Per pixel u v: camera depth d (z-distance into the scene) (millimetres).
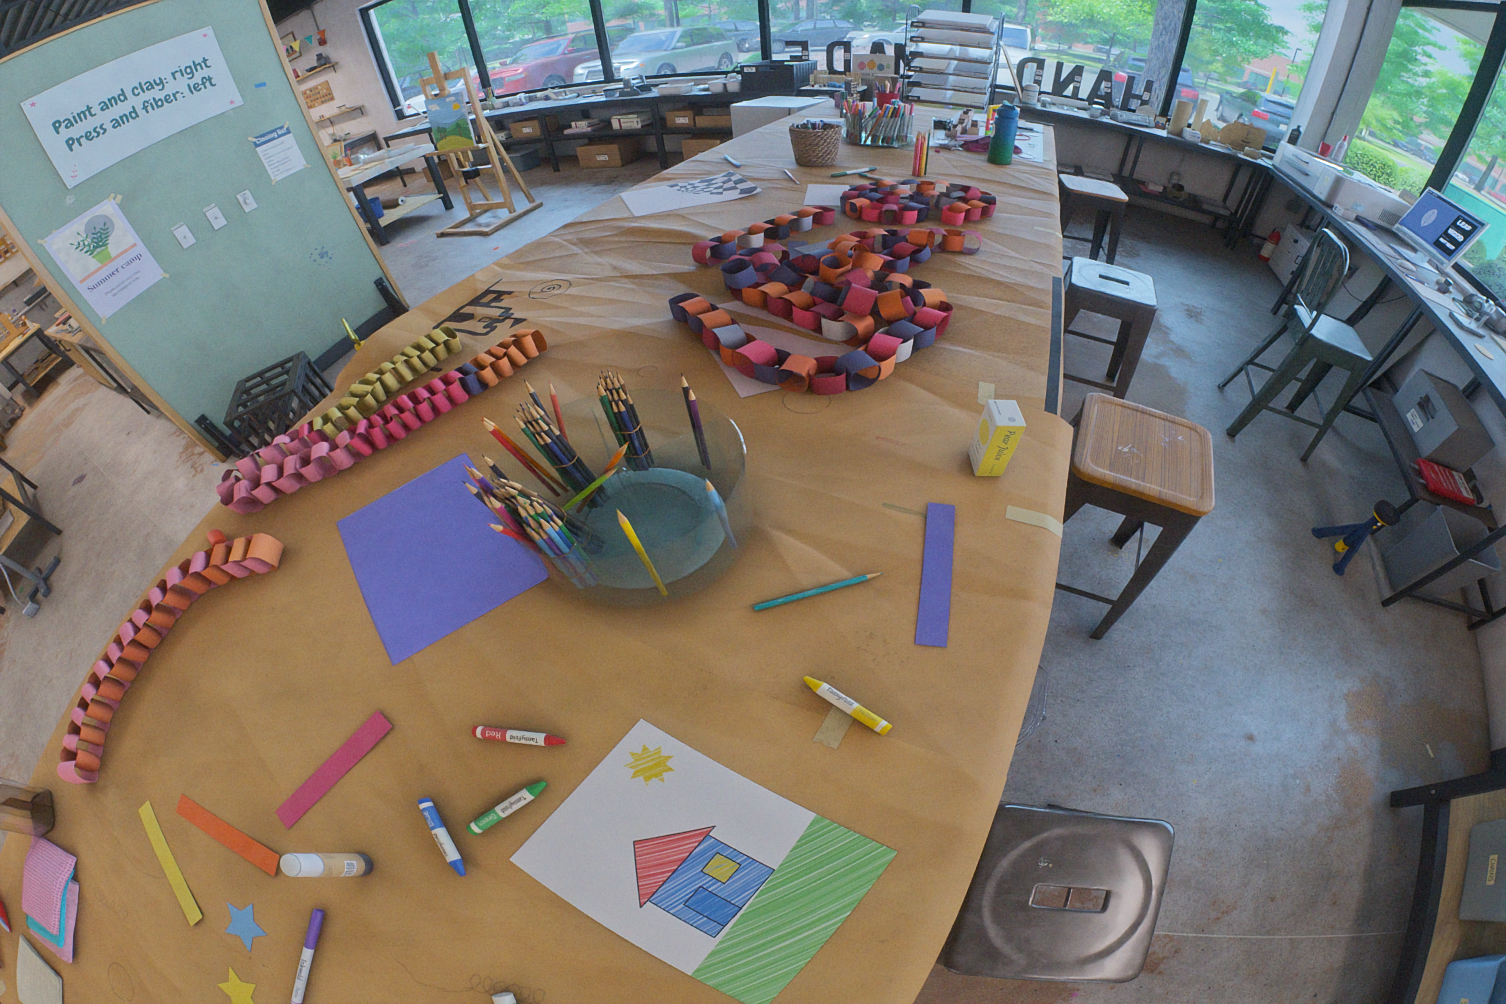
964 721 505
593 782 476
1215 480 1780
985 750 484
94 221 1063
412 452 783
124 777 413
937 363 861
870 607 594
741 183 1452
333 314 2425
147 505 1941
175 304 1587
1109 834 625
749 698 532
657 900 399
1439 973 408
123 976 212
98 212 1059
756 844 435
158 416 2467
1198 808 1073
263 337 2090
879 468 720
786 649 566
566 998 327
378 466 768
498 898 392
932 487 697
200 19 888
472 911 381
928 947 364
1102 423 1110
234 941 305
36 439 2607
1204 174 3228
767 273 984
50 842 305
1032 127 2227
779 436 764
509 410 831
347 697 526
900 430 764
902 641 566
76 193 927
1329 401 2082
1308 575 1488
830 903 395
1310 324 1432
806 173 1547
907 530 656
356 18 3526
